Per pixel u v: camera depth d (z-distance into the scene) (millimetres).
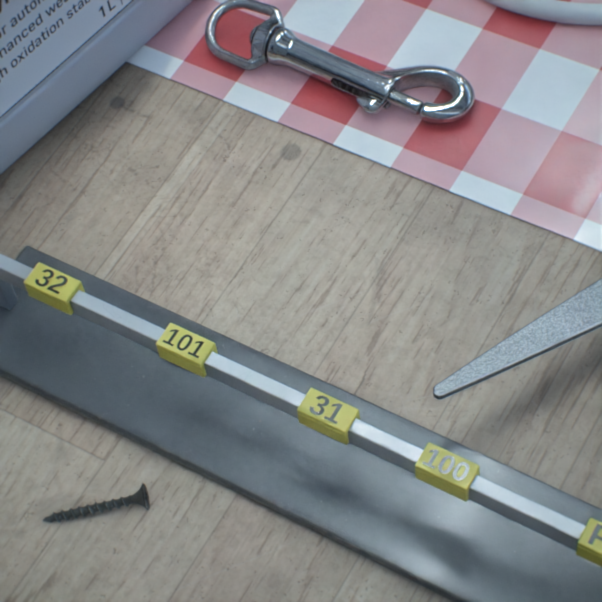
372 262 521
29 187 550
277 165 546
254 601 459
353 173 542
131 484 483
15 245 537
